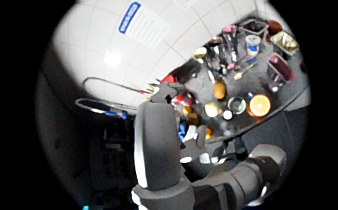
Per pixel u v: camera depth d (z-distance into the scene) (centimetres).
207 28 30.8
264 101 15.4
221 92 33.2
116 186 131.5
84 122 115.8
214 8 17.2
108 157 191.5
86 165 91.2
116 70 46.8
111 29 20.7
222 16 20.8
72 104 52.3
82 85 41.3
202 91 49.7
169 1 15.7
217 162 40.1
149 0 13.5
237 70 31.8
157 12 20.8
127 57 41.2
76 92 42.7
